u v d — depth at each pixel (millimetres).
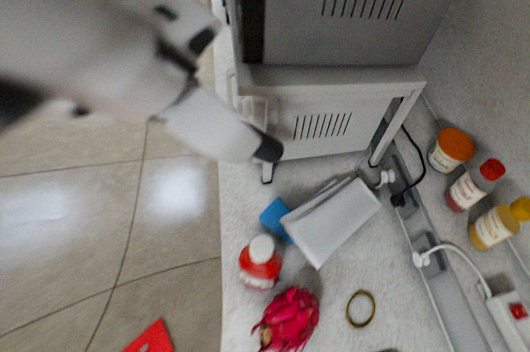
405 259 752
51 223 1400
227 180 766
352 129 802
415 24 556
